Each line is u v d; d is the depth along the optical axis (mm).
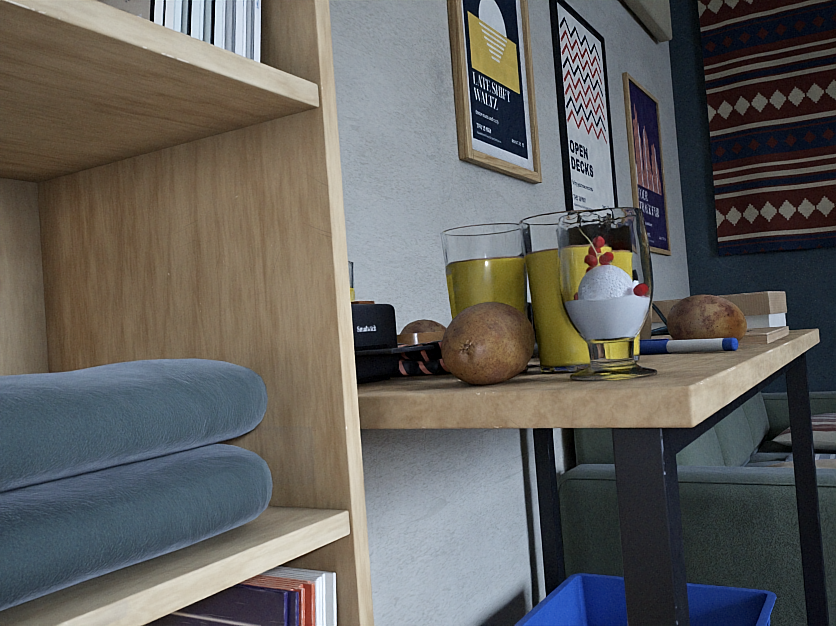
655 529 530
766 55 3257
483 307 649
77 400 422
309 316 598
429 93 1532
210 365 538
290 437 609
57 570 400
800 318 3241
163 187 677
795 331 1420
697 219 3443
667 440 537
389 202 1374
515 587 1691
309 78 595
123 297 705
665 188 3138
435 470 1438
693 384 515
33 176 739
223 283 643
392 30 1430
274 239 614
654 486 530
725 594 1493
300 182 600
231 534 533
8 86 495
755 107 3274
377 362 811
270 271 617
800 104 3199
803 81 3191
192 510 479
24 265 749
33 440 390
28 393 406
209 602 584
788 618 1584
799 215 3209
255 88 535
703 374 589
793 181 3217
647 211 2891
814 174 3178
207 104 562
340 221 596
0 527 385
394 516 1310
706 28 3384
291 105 579
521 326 646
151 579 441
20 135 603
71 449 409
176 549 477
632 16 2970
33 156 667
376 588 1249
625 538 540
